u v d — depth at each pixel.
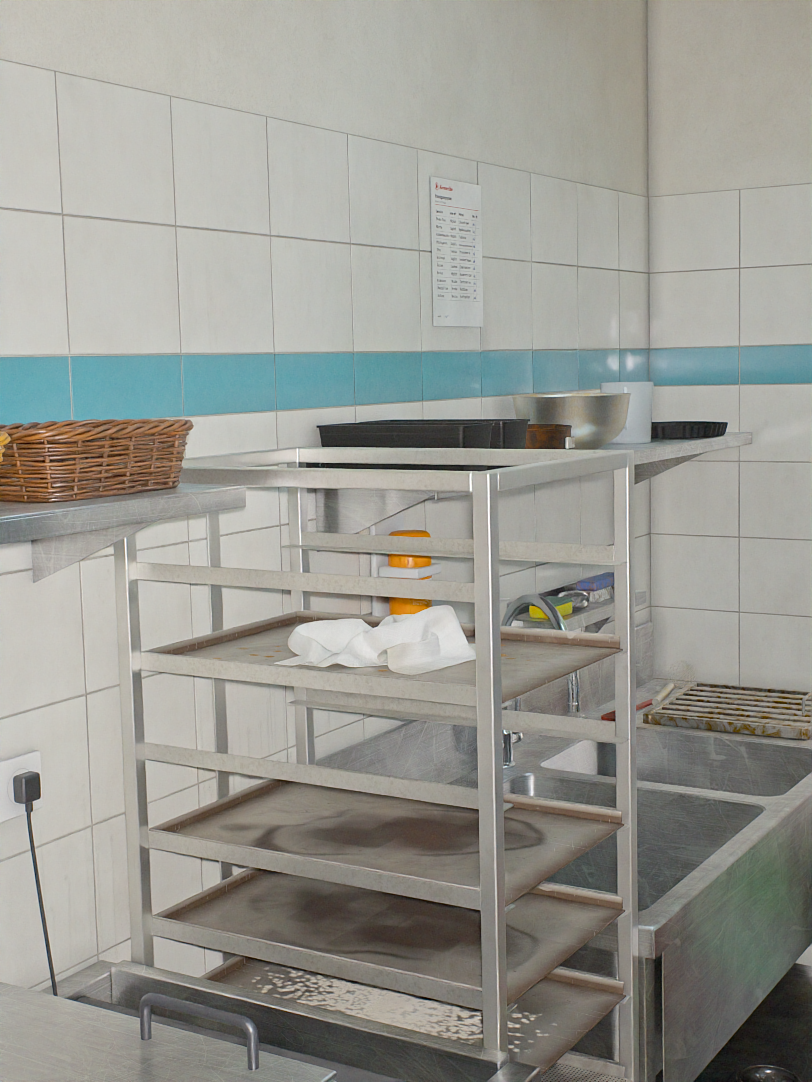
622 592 2.261
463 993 1.989
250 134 2.525
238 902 2.378
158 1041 1.575
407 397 2.989
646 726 3.605
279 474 2.027
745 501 3.953
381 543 2.475
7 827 2.112
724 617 4.018
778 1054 3.468
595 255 3.729
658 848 3.083
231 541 2.522
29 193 2.103
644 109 3.966
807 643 3.908
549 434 2.914
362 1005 2.304
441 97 3.066
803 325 3.826
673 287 3.993
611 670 3.872
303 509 2.563
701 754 3.518
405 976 2.035
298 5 2.635
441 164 3.070
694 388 3.993
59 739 2.192
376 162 2.860
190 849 2.211
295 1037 2.067
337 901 2.370
